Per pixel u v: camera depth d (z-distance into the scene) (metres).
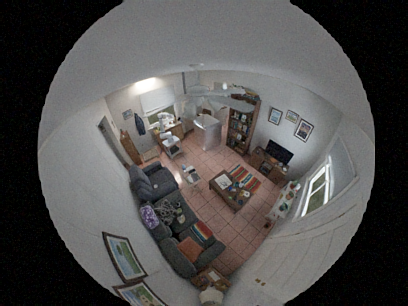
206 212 2.003
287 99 1.559
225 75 2.459
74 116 0.396
